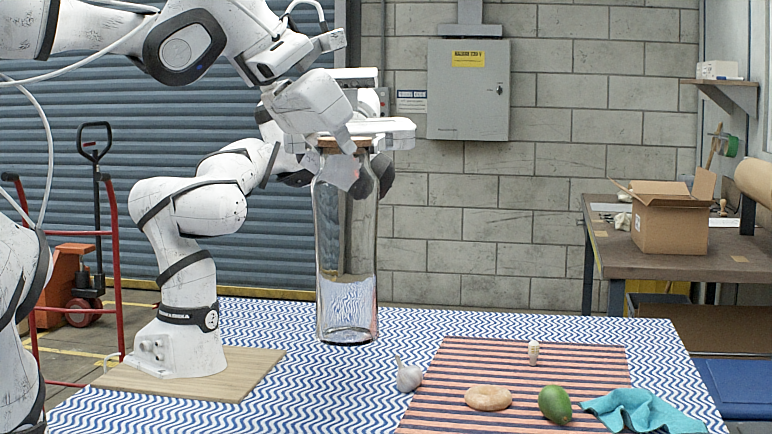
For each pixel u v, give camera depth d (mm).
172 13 1058
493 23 5218
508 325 2057
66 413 1441
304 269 5592
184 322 1623
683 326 2860
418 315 2146
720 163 4328
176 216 1597
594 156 5223
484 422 1443
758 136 3492
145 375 1634
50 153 1093
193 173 5654
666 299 4134
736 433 1850
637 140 5156
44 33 1041
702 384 1614
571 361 1767
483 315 2147
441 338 1951
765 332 2805
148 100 5666
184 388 1571
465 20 5172
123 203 5799
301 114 1128
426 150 5422
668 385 1616
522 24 5185
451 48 5123
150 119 5671
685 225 2700
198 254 1638
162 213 1606
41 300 4695
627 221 3156
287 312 2161
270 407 1515
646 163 5167
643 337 1943
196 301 1628
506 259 5429
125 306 5400
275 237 5601
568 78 5182
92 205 5842
